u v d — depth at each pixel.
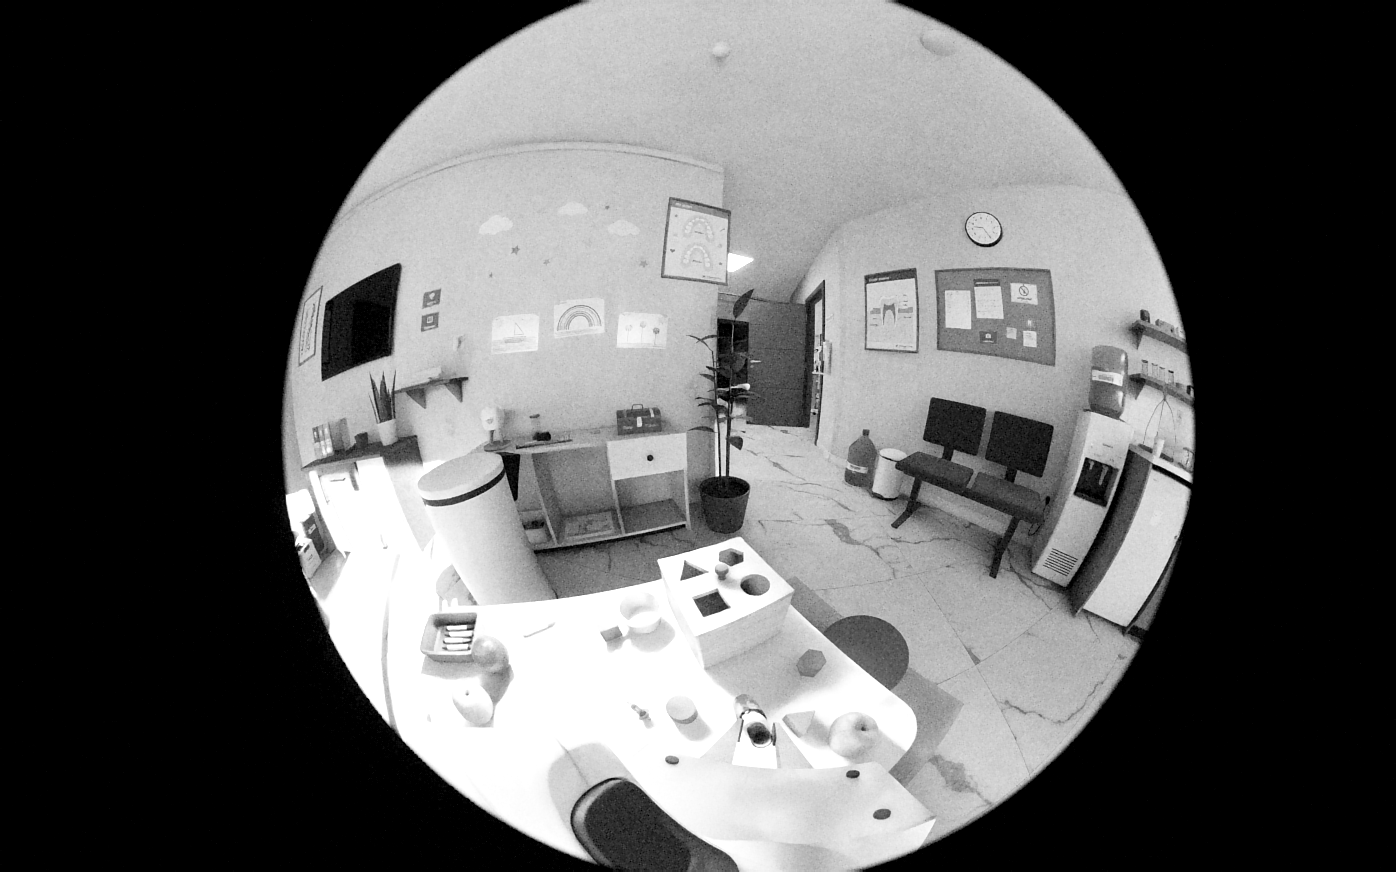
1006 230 0.668
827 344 2.526
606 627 0.303
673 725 0.177
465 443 0.873
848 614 0.812
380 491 0.377
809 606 0.878
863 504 1.711
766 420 4.082
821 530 1.437
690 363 1.523
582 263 1.023
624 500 1.471
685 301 1.400
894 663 0.367
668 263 1.269
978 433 1.182
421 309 0.521
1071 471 0.534
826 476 2.224
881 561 1.105
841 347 2.276
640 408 1.296
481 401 0.900
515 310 0.898
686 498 1.371
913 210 1.224
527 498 1.127
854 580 1.004
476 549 0.423
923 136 0.503
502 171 0.489
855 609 0.831
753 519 1.573
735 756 0.136
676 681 0.253
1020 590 0.577
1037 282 0.626
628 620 0.350
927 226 1.188
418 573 0.454
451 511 0.369
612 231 1.041
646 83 0.362
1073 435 0.594
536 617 0.298
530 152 0.525
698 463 1.717
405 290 0.397
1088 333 0.395
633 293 1.230
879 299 1.791
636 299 1.250
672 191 1.114
